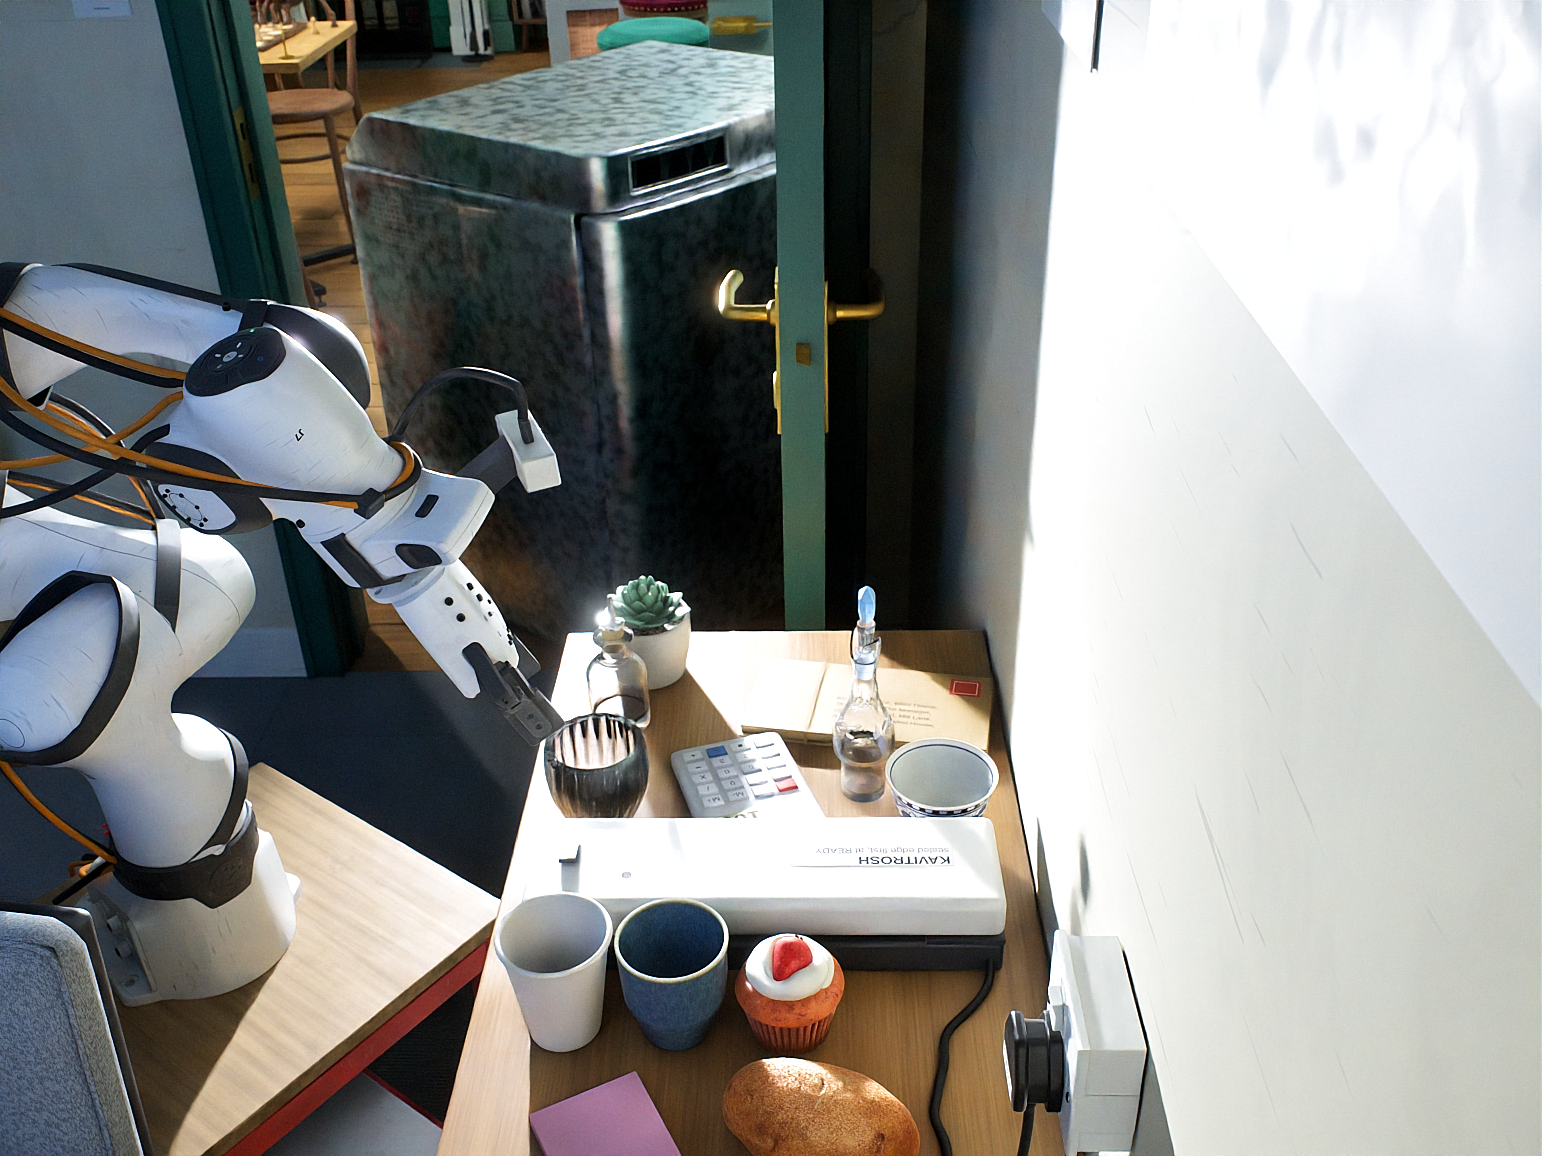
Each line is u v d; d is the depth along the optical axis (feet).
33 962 2.996
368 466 3.194
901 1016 3.382
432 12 25.076
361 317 14.302
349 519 3.189
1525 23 1.133
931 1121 3.115
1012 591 4.144
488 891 7.284
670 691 4.523
